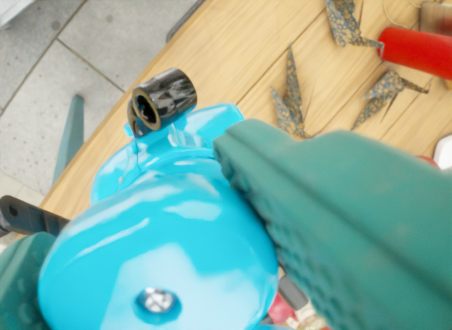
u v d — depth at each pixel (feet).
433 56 1.268
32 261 0.172
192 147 0.293
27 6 2.553
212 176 0.260
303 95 1.541
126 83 3.572
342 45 1.424
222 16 1.235
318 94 1.570
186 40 1.229
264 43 1.351
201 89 1.344
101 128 1.271
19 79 3.104
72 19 3.054
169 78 0.256
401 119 1.881
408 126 1.936
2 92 3.089
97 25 3.177
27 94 3.203
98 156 1.307
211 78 1.338
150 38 3.446
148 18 3.339
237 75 1.374
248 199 0.173
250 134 0.177
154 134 0.319
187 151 0.289
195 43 1.247
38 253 0.179
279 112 1.470
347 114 1.698
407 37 1.395
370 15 1.472
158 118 0.253
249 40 1.321
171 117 0.258
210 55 1.292
